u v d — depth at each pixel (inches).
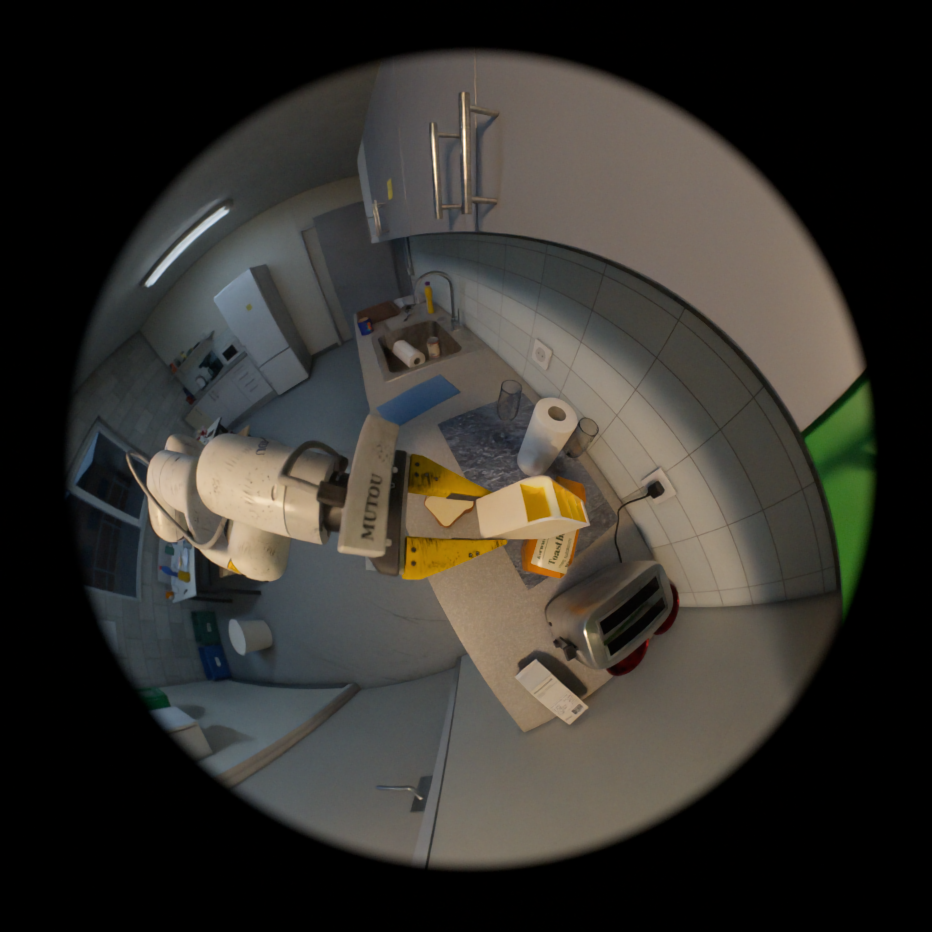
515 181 3.17
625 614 10.30
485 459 24.70
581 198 2.35
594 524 20.49
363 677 32.48
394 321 44.70
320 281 69.20
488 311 30.58
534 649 14.54
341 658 34.67
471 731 11.14
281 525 4.11
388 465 4.87
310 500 4.41
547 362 24.28
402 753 8.11
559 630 12.93
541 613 16.44
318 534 4.61
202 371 48.94
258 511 3.69
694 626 8.72
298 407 81.31
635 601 11.11
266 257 36.95
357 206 36.50
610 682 10.69
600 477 23.39
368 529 3.87
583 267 12.35
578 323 17.09
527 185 3.06
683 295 2.20
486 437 26.20
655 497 15.23
